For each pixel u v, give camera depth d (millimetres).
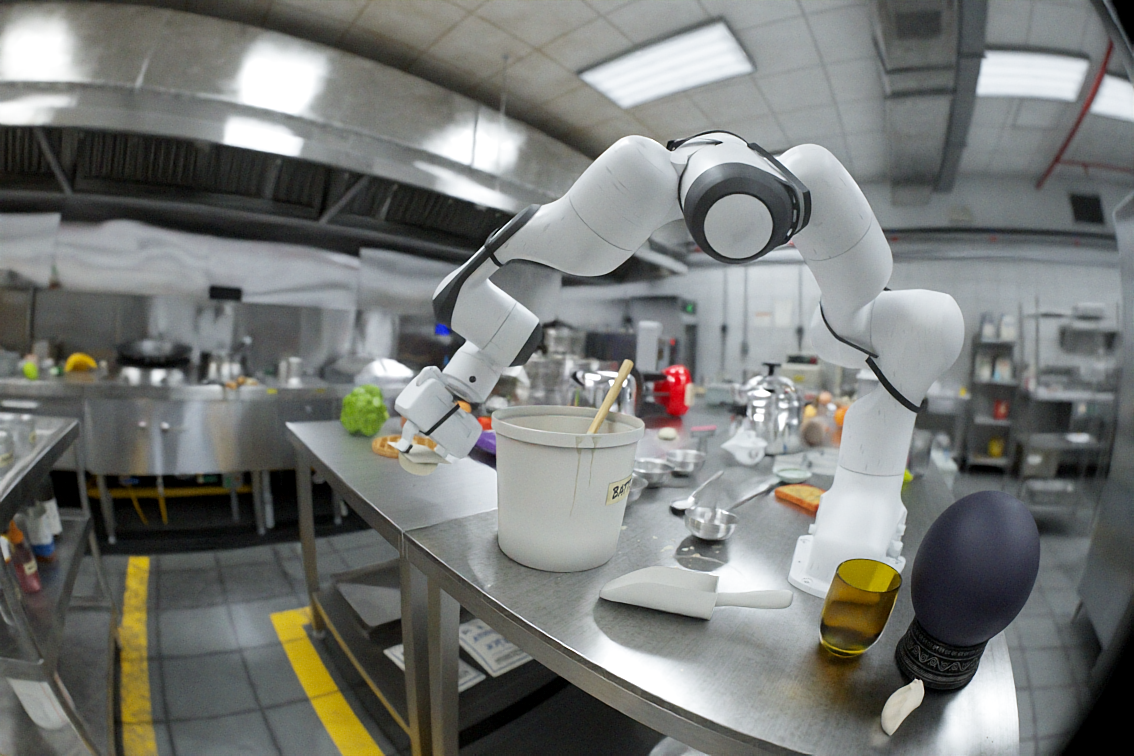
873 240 340
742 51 2160
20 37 812
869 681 195
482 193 2619
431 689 576
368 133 2487
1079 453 1115
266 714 757
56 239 1618
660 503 731
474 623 1065
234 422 1753
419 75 3004
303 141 1855
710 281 5250
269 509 1909
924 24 987
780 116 2902
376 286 3222
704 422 1590
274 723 733
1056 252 1588
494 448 982
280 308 2629
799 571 413
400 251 3344
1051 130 1004
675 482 853
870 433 408
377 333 3122
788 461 965
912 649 188
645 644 334
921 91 1492
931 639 171
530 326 644
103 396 1308
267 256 2647
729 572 458
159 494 1656
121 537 1411
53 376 1247
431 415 656
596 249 471
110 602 772
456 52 2694
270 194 2482
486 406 1409
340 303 3033
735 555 503
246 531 1931
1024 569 108
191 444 1607
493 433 1050
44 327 1538
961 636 137
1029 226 1882
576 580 469
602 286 5125
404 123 2648
